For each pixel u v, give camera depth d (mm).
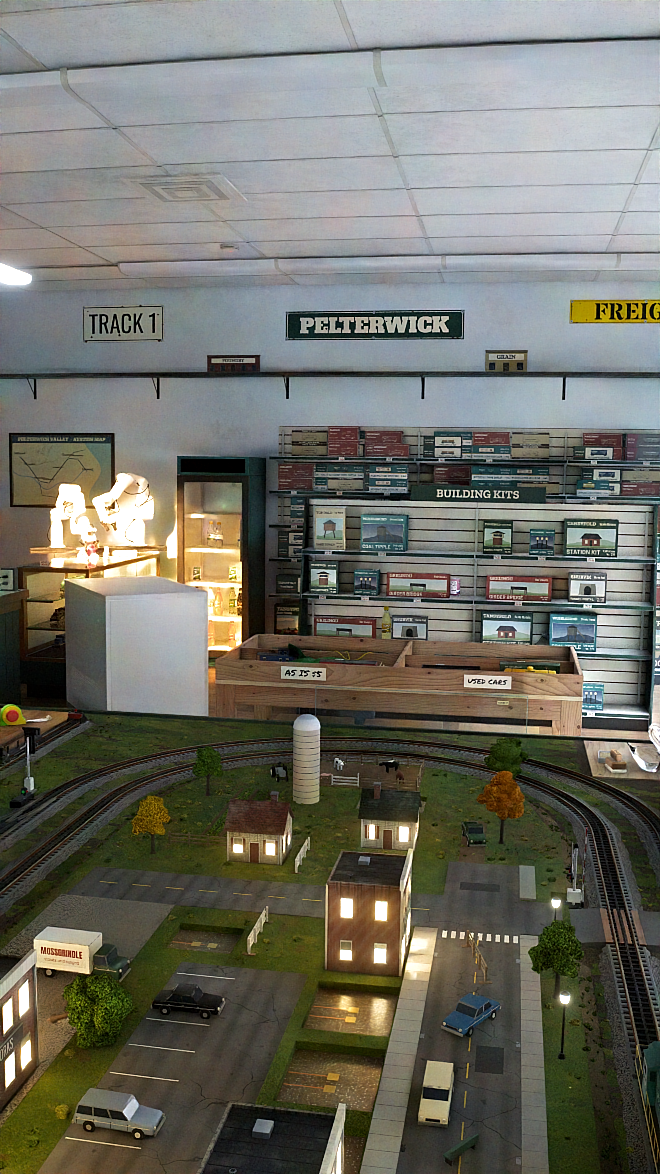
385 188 5672
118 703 5952
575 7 3374
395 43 3707
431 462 8678
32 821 2478
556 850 2313
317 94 4239
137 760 2997
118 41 3708
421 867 2206
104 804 2609
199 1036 1524
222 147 4969
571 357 8412
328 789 2742
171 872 2158
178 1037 1520
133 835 2362
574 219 6285
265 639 5341
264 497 8911
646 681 6872
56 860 2241
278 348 8808
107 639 5884
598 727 6758
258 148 4980
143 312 8969
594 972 1772
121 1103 1294
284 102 4338
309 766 2608
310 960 1776
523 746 3256
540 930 1899
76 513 8237
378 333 8649
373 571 6948
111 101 4336
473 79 3842
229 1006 1613
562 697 4388
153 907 1979
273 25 3565
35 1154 1246
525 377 8490
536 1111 1344
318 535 6982
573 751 3203
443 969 1746
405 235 6814
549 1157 1256
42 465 9268
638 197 5740
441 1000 1641
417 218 6326
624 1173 1247
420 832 2422
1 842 2330
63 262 7827
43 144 4926
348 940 1733
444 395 8616
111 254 7524
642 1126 1329
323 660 4651
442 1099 1336
